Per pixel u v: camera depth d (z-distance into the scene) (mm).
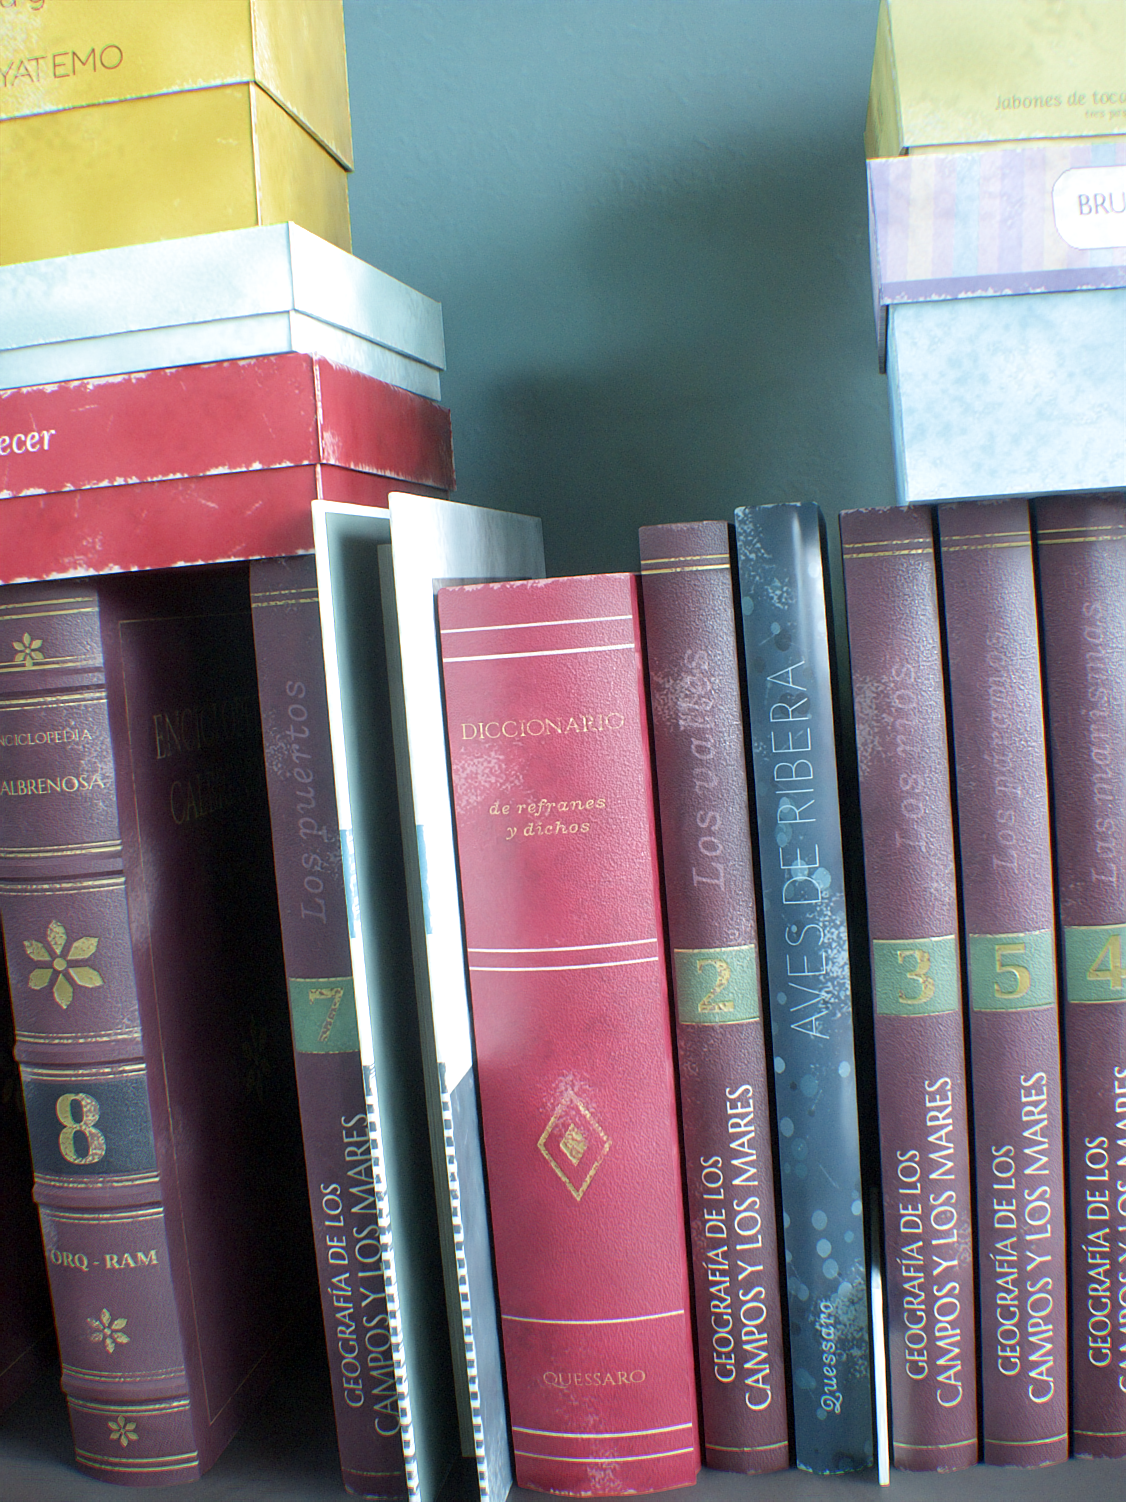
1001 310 464
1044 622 508
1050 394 465
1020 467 467
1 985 651
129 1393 554
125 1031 549
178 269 503
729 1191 533
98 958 545
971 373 467
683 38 754
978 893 513
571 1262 529
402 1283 521
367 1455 541
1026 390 465
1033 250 460
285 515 512
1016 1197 517
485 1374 523
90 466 516
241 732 658
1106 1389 520
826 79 748
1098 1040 512
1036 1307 519
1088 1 463
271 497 512
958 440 469
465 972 536
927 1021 517
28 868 543
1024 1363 521
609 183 764
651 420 770
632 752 519
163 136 515
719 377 765
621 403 771
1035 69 467
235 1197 616
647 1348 531
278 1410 613
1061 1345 522
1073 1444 527
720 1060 530
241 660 663
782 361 761
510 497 781
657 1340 531
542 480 779
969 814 512
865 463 760
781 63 750
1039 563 507
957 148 473
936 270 464
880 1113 525
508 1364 541
